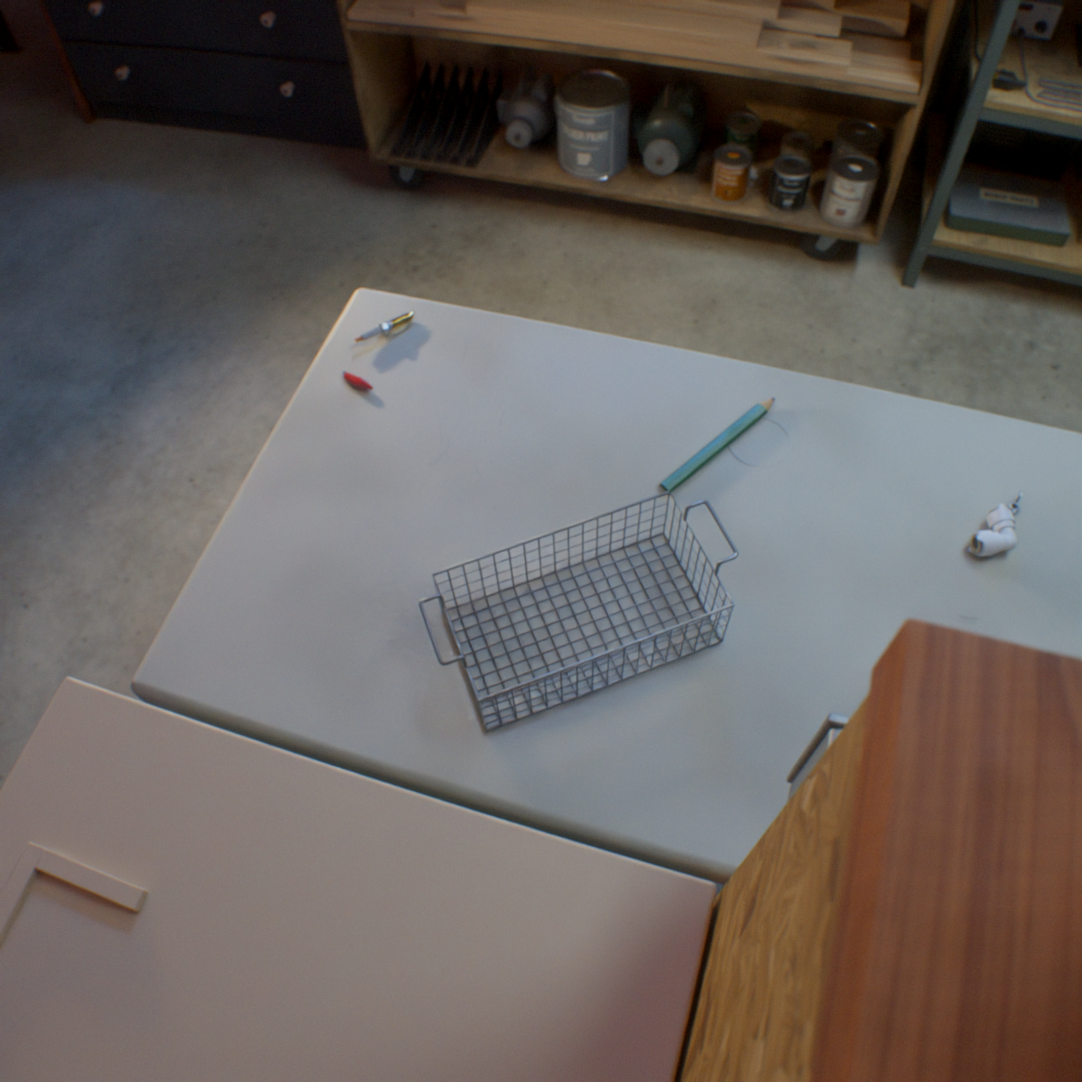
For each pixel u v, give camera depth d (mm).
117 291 2195
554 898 581
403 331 1034
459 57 2239
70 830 617
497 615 830
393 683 798
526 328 1027
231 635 831
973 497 875
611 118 1974
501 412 961
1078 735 233
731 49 1709
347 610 840
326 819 616
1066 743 232
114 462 1896
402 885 590
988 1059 193
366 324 1043
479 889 587
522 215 2268
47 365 2068
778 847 397
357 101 2296
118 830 617
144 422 1953
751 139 2047
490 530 881
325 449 945
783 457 912
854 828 253
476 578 852
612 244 2192
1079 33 1771
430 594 845
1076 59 1724
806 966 275
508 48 2177
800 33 1730
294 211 2325
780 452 916
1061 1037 194
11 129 2648
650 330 2027
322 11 2099
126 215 2362
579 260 2165
